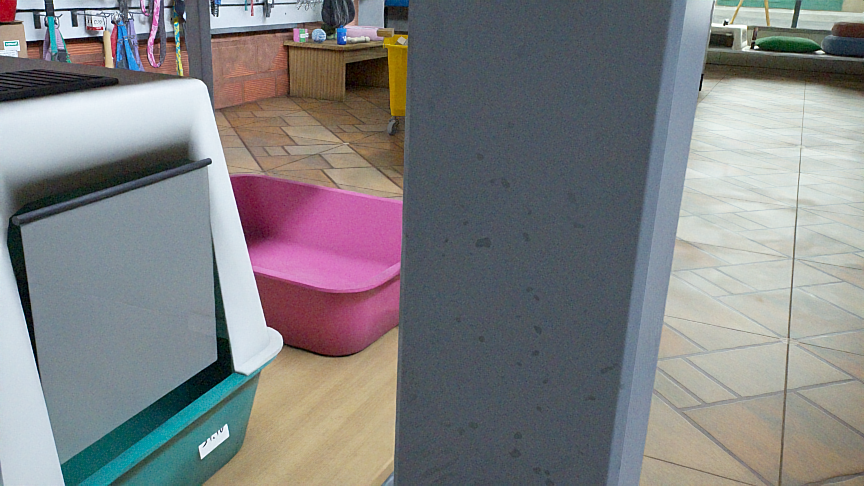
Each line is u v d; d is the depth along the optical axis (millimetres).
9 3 2289
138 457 582
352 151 2813
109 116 561
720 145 3194
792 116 3963
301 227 1322
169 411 826
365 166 2610
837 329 1531
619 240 108
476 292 119
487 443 126
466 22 108
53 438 526
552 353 117
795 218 2243
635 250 107
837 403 1261
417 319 124
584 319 113
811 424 1197
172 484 666
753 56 6204
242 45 3567
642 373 126
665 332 1483
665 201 115
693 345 1436
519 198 112
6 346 491
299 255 1287
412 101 114
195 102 644
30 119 502
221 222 679
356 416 842
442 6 108
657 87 100
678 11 97
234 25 3427
